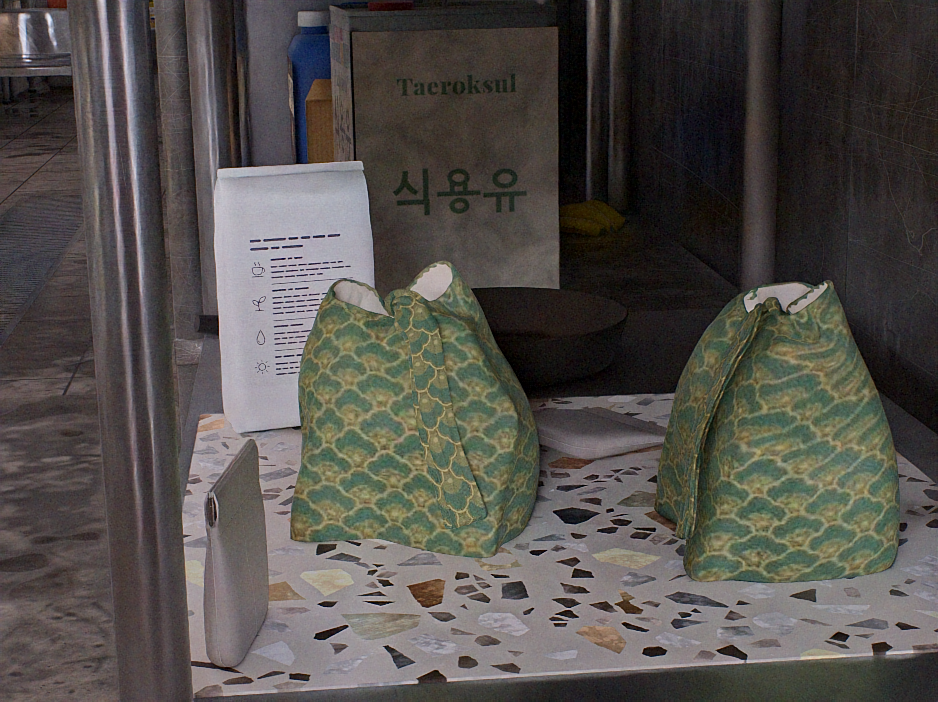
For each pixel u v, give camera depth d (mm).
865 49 1581
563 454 1294
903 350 1514
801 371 1029
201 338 1796
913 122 1467
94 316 792
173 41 1713
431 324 1094
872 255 1585
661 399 1444
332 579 1047
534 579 1041
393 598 1015
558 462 1274
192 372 1801
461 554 1082
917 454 1285
